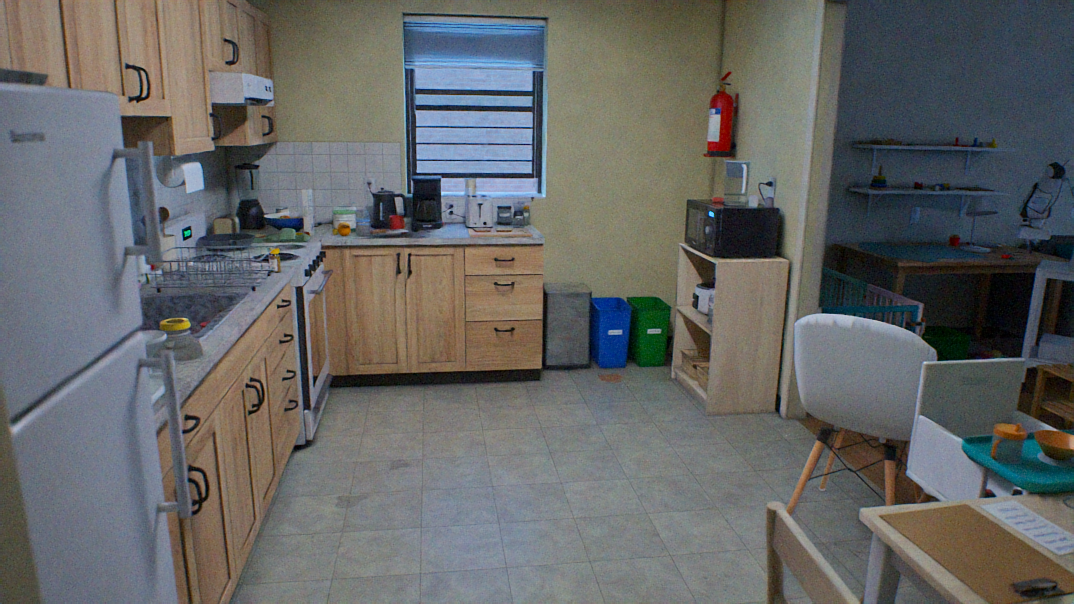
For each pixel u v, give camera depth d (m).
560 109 4.672
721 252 3.875
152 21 2.435
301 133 4.479
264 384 2.787
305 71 4.400
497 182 11.775
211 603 2.056
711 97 4.793
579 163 4.770
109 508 1.197
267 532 2.791
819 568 1.186
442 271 4.193
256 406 2.563
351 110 4.491
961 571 1.346
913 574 1.457
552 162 4.743
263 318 2.761
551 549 2.716
